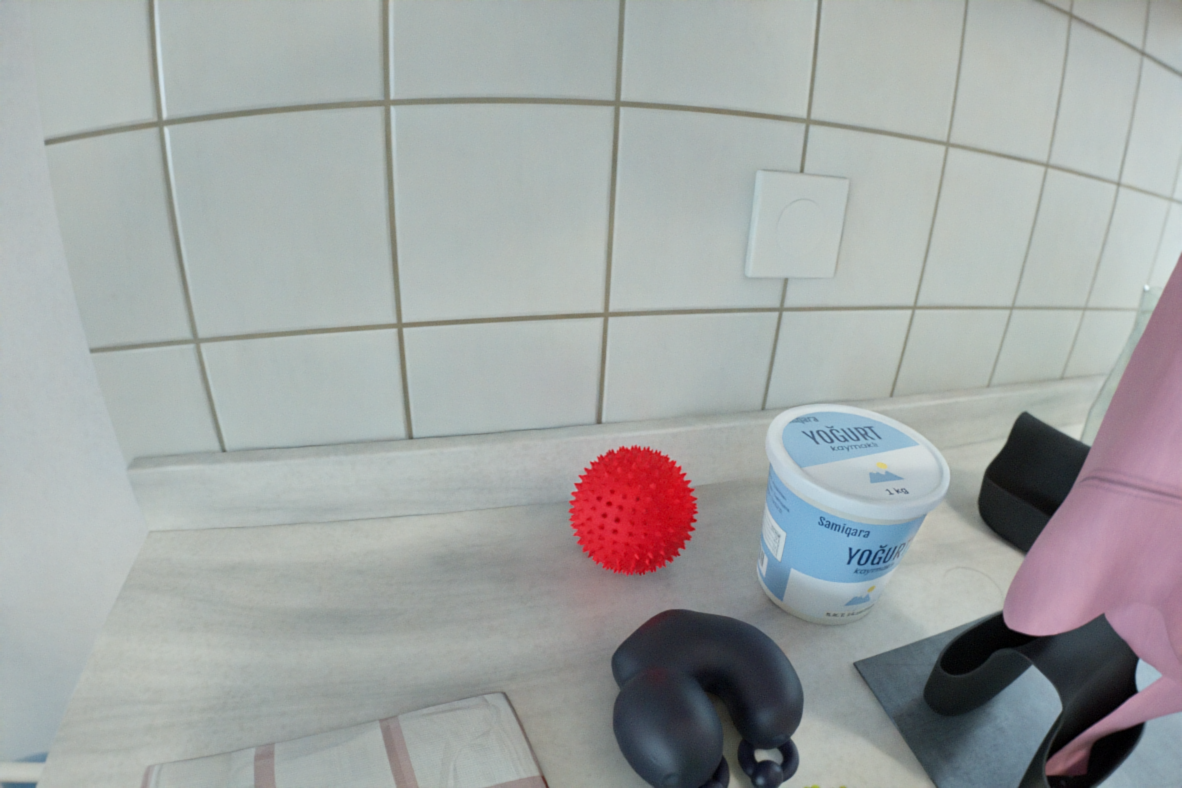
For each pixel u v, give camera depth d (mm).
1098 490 190
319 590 383
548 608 383
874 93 405
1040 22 400
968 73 411
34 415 370
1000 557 420
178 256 353
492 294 417
